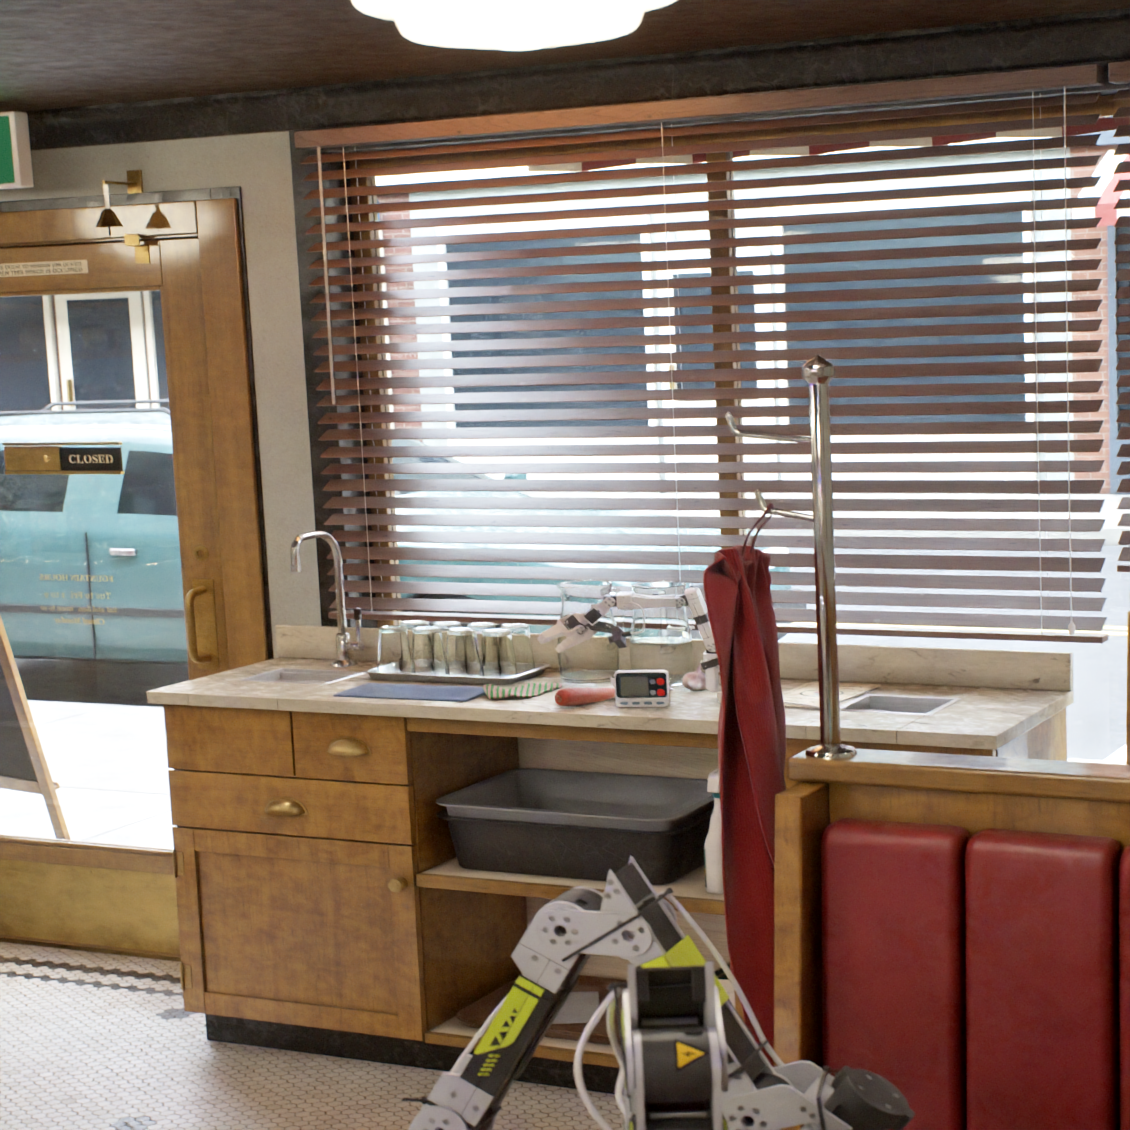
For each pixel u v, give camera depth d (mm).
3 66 4529
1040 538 4517
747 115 4673
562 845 4568
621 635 4440
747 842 2882
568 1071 4629
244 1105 4610
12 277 5598
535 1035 2145
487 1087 2116
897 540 4637
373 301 5265
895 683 4612
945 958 2724
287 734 4752
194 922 4931
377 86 5008
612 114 4747
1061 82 4325
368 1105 4581
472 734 4554
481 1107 2126
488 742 4918
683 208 4730
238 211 5263
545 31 2116
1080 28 4326
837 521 4688
